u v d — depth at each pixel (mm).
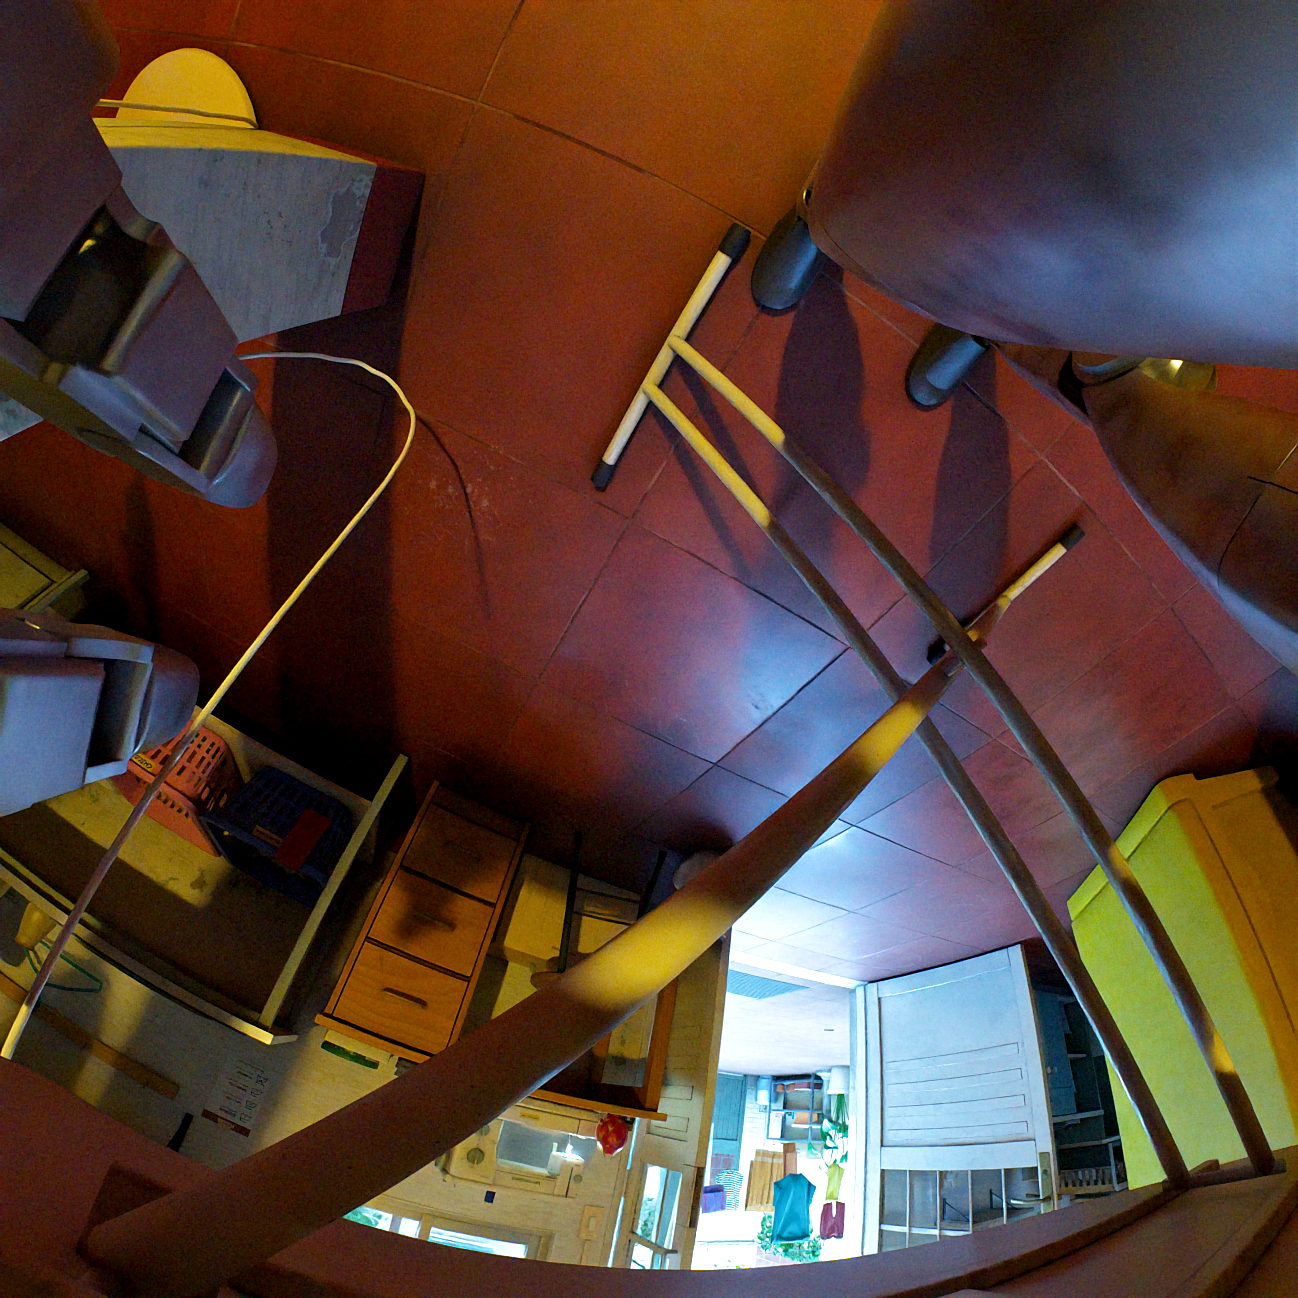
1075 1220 217
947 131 50
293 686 1309
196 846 1308
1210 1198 165
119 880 1139
